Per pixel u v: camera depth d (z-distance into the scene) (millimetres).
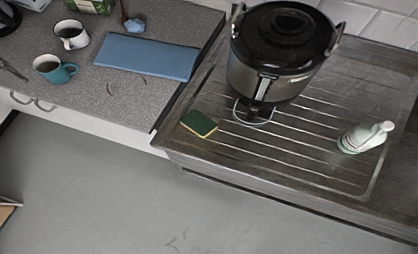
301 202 1238
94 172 1907
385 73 1117
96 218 1823
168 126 1052
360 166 1014
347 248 1766
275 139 1043
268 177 997
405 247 1767
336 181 999
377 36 1053
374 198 976
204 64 1124
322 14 793
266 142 1040
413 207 1316
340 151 1029
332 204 1000
